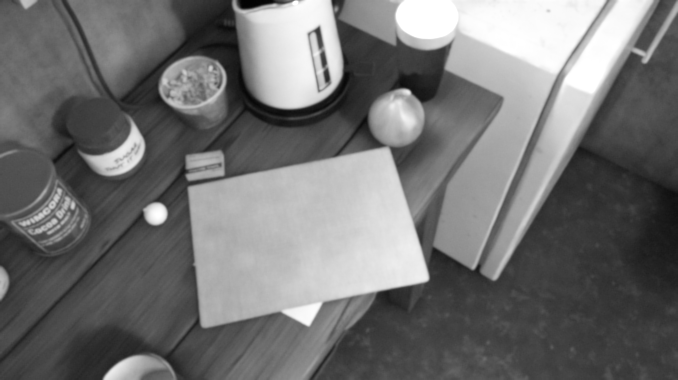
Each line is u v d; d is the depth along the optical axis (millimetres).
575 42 919
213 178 834
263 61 783
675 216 1677
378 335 1545
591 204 1711
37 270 774
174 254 775
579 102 904
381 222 779
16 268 777
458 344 1521
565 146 1004
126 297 747
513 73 944
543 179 1103
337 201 799
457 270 1627
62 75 826
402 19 766
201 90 869
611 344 1501
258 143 862
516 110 1005
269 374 688
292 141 861
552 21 944
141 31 910
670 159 1636
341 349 1531
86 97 884
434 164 827
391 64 928
